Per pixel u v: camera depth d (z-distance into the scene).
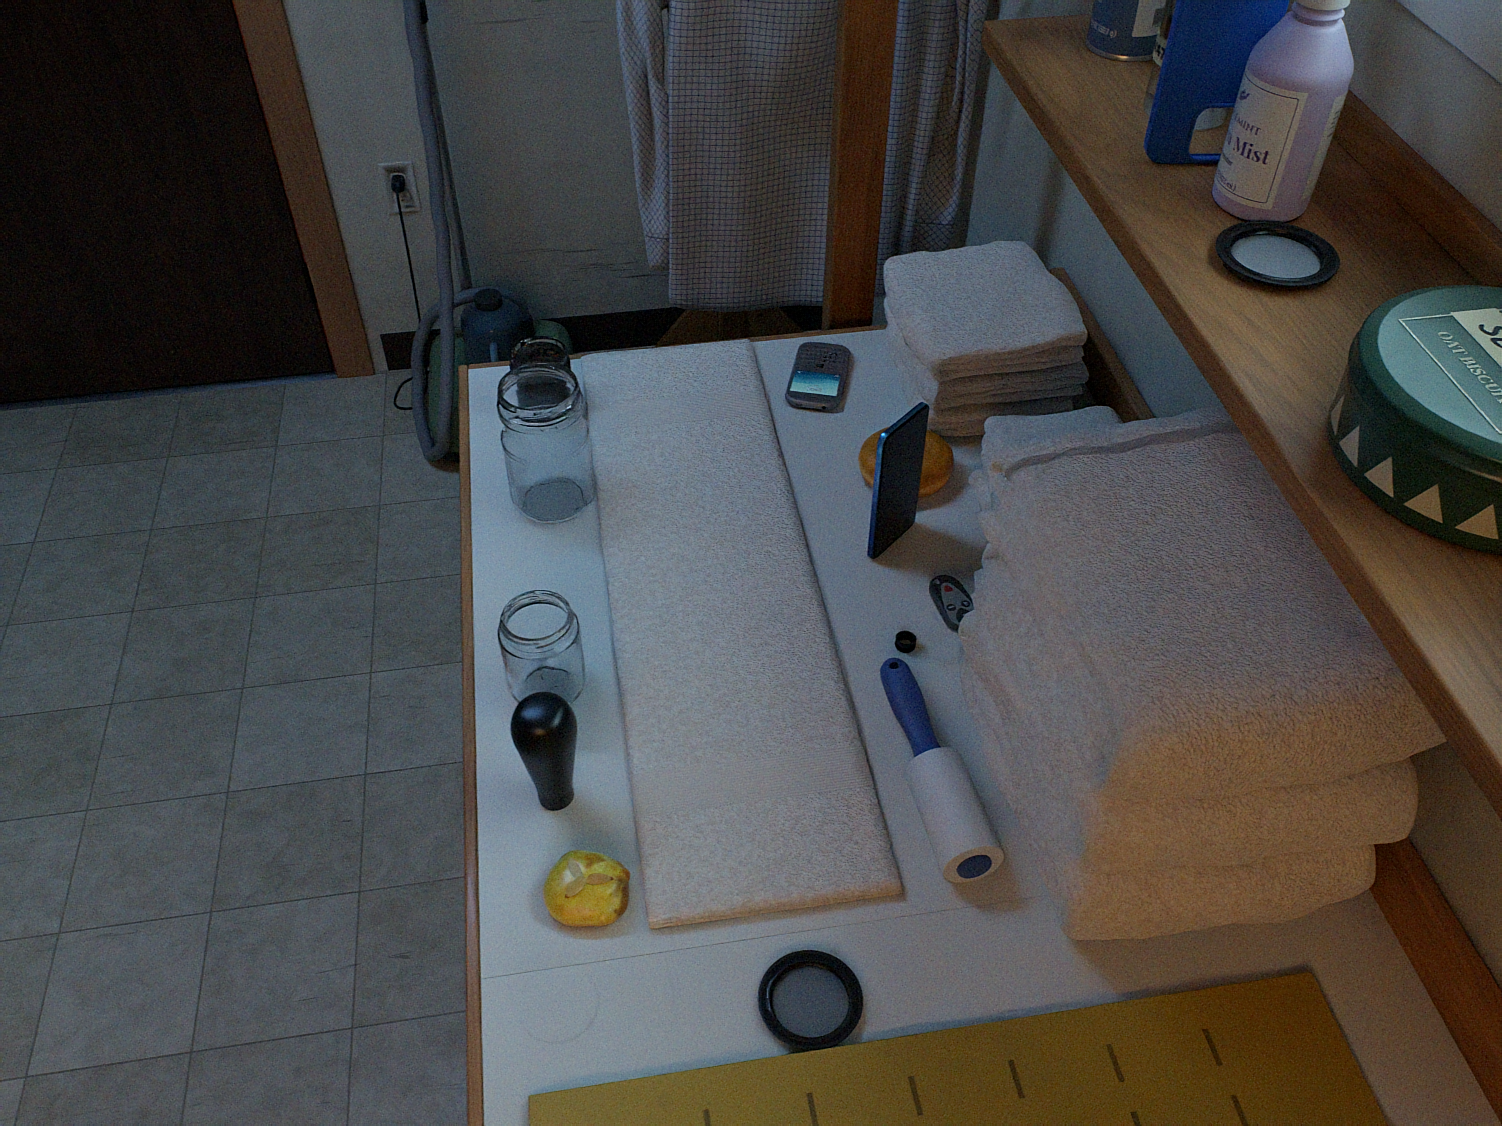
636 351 1.561
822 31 1.725
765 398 1.498
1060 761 0.939
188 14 2.417
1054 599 0.946
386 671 2.395
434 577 2.564
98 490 2.744
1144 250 0.891
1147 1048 0.960
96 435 2.871
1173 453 1.010
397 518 2.683
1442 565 0.678
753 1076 0.945
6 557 2.604
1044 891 1.061
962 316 1.409
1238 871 0.975
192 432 2.878
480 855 1.086
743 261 1.951
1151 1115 0.925
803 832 1.088
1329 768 0.862
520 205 2.797
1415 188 0.911
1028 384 1.426
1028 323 1.402
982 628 1.117
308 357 2.980
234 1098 1.844
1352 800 0.913
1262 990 0.991
